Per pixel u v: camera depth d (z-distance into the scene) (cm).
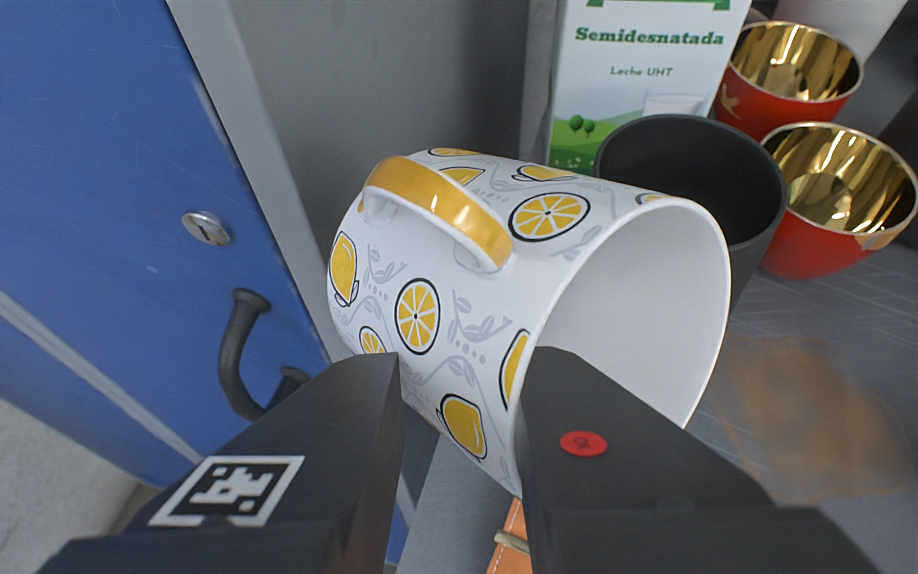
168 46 17.7
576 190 13.4
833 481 29.9
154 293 34.0
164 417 60.1
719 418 31.9
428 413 14.7
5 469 88.8
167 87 19.3
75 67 19.7
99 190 26.0
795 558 6.7
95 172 24.9
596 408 11.5
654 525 7.3
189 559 7.1
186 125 20.6
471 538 28.8
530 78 69.6
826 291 36.3
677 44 31.7
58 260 34.0
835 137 34.9
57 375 58.4
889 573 27.6
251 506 9.0
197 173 22.8
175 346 40.7
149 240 28.6
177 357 42.6
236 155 21.6
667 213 15.0
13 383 68.1
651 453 10.0
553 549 7.5
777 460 30.6
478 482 30.3
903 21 51.9
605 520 7.4
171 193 24.5
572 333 19.9
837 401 32.2
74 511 104.3
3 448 87.6
